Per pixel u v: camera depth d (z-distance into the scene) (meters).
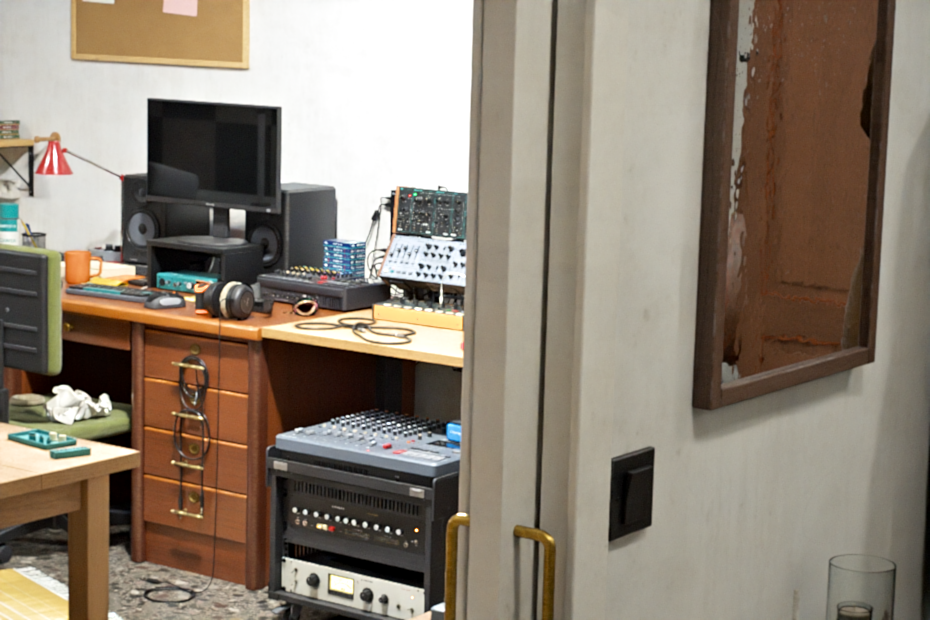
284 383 5.776
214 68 6.710
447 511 5.132
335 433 5.365
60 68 7.122
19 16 7.211
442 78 6.185
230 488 5.790
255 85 6.616
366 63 6.346
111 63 6.977
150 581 5.810
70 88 7.104
